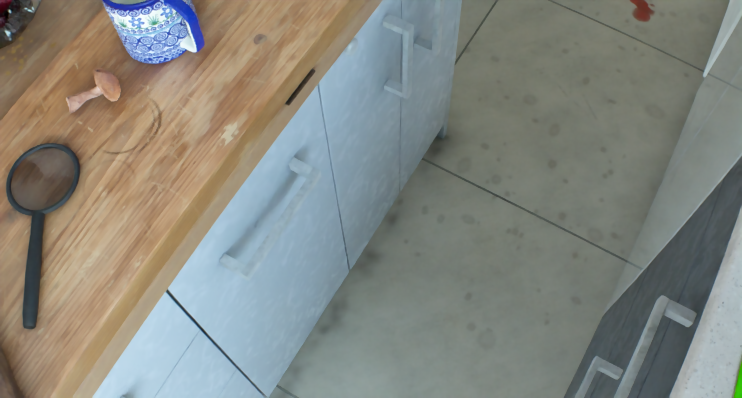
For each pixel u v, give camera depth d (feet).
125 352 2.288
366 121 3.475
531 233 4.985
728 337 1.649
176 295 2.456
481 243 4.959
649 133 5.330
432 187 5.156
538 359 4.591
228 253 2.708
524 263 4.888
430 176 5.196
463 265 4.891
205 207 2.157
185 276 2.454
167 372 2.686
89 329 1.892
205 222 2.204
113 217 2.042
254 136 2.236
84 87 2.254
